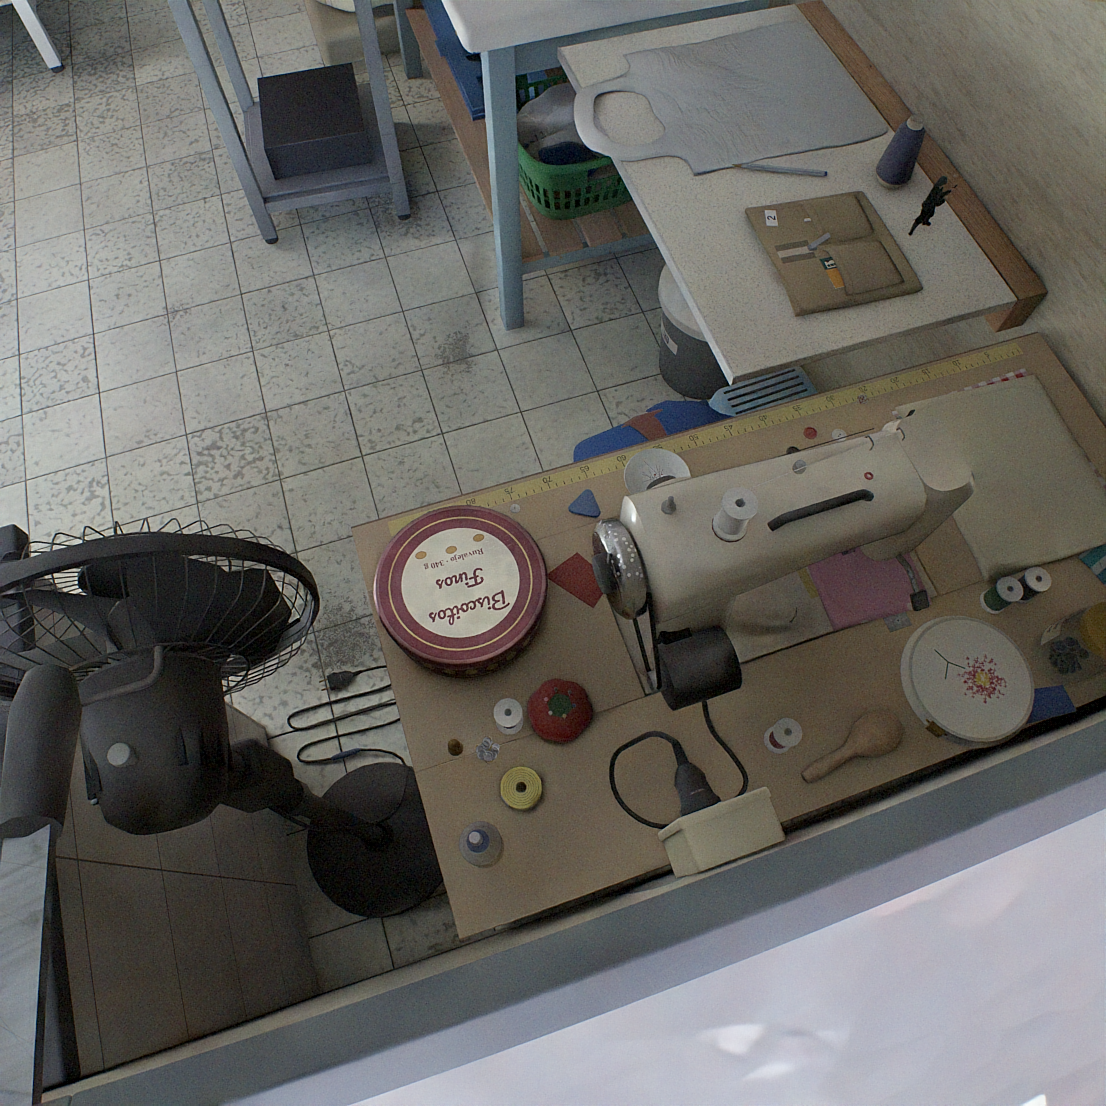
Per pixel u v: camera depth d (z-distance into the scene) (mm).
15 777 229
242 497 1868
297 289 2124
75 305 2101
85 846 821
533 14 1298
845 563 981
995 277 1123
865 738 861
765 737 893
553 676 923
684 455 1043
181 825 639
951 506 760
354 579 1788
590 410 1973
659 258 2176
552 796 869
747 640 942
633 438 1377
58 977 691
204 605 645
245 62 2512
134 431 1940
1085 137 983
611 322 2084
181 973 942
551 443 1934
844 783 876
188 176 2299
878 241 1127
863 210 1152
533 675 923
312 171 2085
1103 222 998
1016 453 1046
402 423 1954
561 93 1877
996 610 952
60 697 252
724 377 1896
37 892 213
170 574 627
